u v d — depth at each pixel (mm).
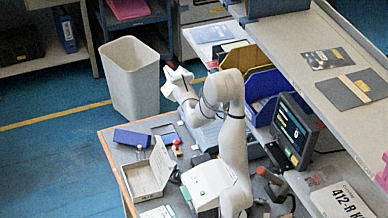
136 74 3314
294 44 1549
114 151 2305
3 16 3854
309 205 1607
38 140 3506
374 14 4991
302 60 1498
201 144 2318
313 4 1720
